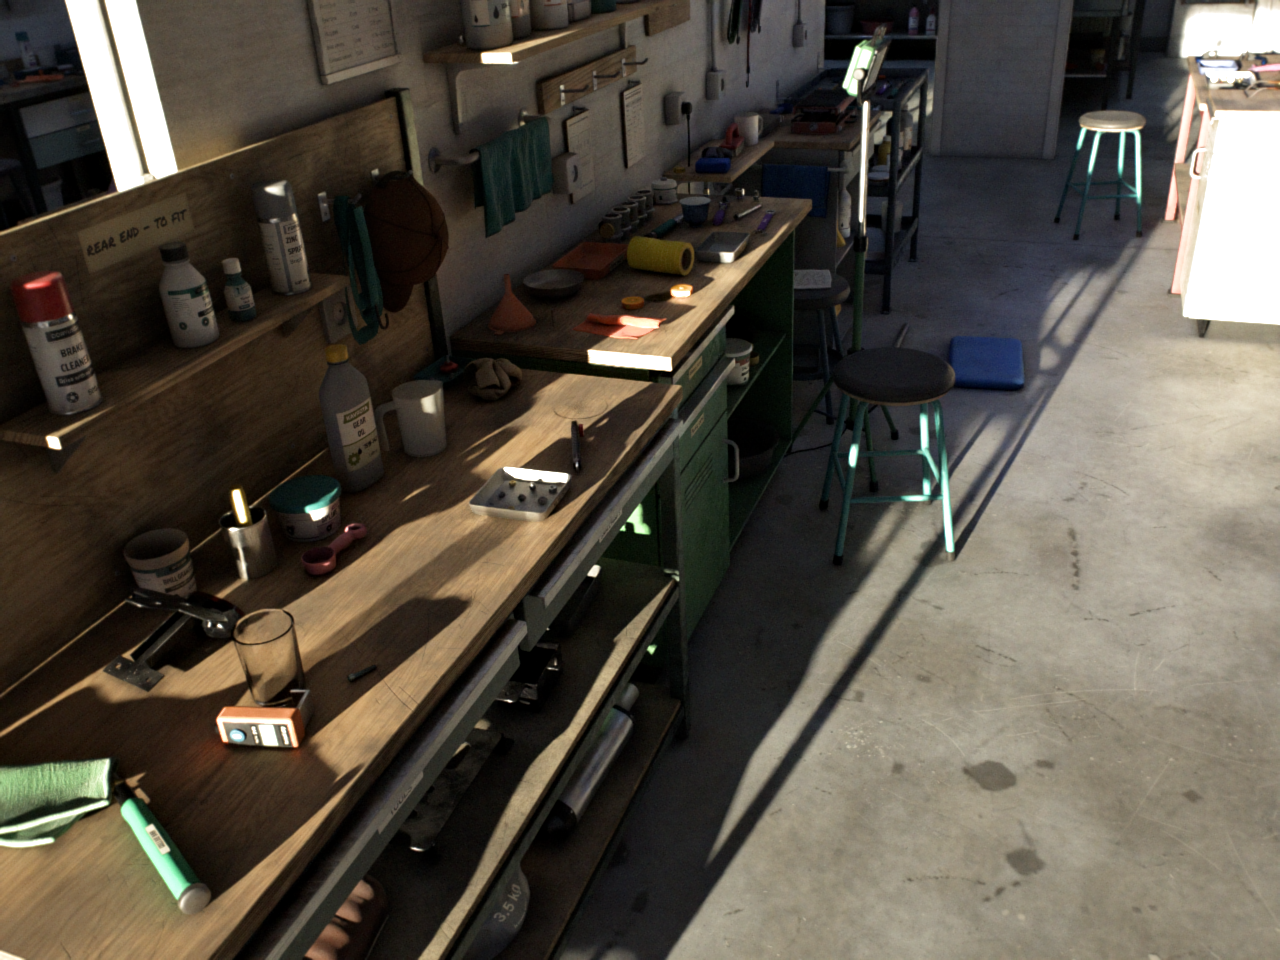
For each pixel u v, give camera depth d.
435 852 1.671
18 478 1.386
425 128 2.194
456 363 2.272
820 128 3.906
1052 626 2.824
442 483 1.842
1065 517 3.277
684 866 2.209
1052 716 2.533
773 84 4.499
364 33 1.961
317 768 1.261
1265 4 6.239
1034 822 2.261
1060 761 2.407
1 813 1.212
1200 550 3.089
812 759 2.452
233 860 1.148
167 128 1.583
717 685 2.690
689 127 3.442
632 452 1.929
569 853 2.097
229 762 1.278
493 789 1.806
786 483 3.543
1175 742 2.440
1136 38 8.305
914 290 5.041
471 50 2.150
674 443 2.170
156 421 1.588
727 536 2.899
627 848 2.257
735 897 2.136
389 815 1.324
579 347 2.283
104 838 1.184
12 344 1.355
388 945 1.552
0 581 1.381
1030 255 5.386
